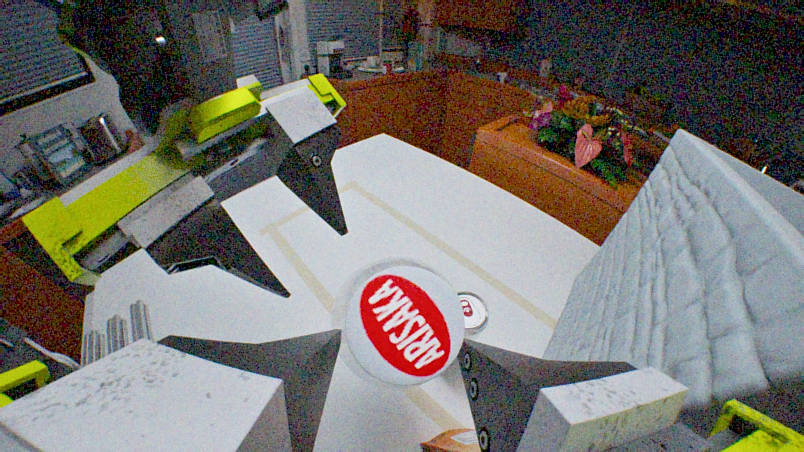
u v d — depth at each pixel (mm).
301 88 135
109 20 58
